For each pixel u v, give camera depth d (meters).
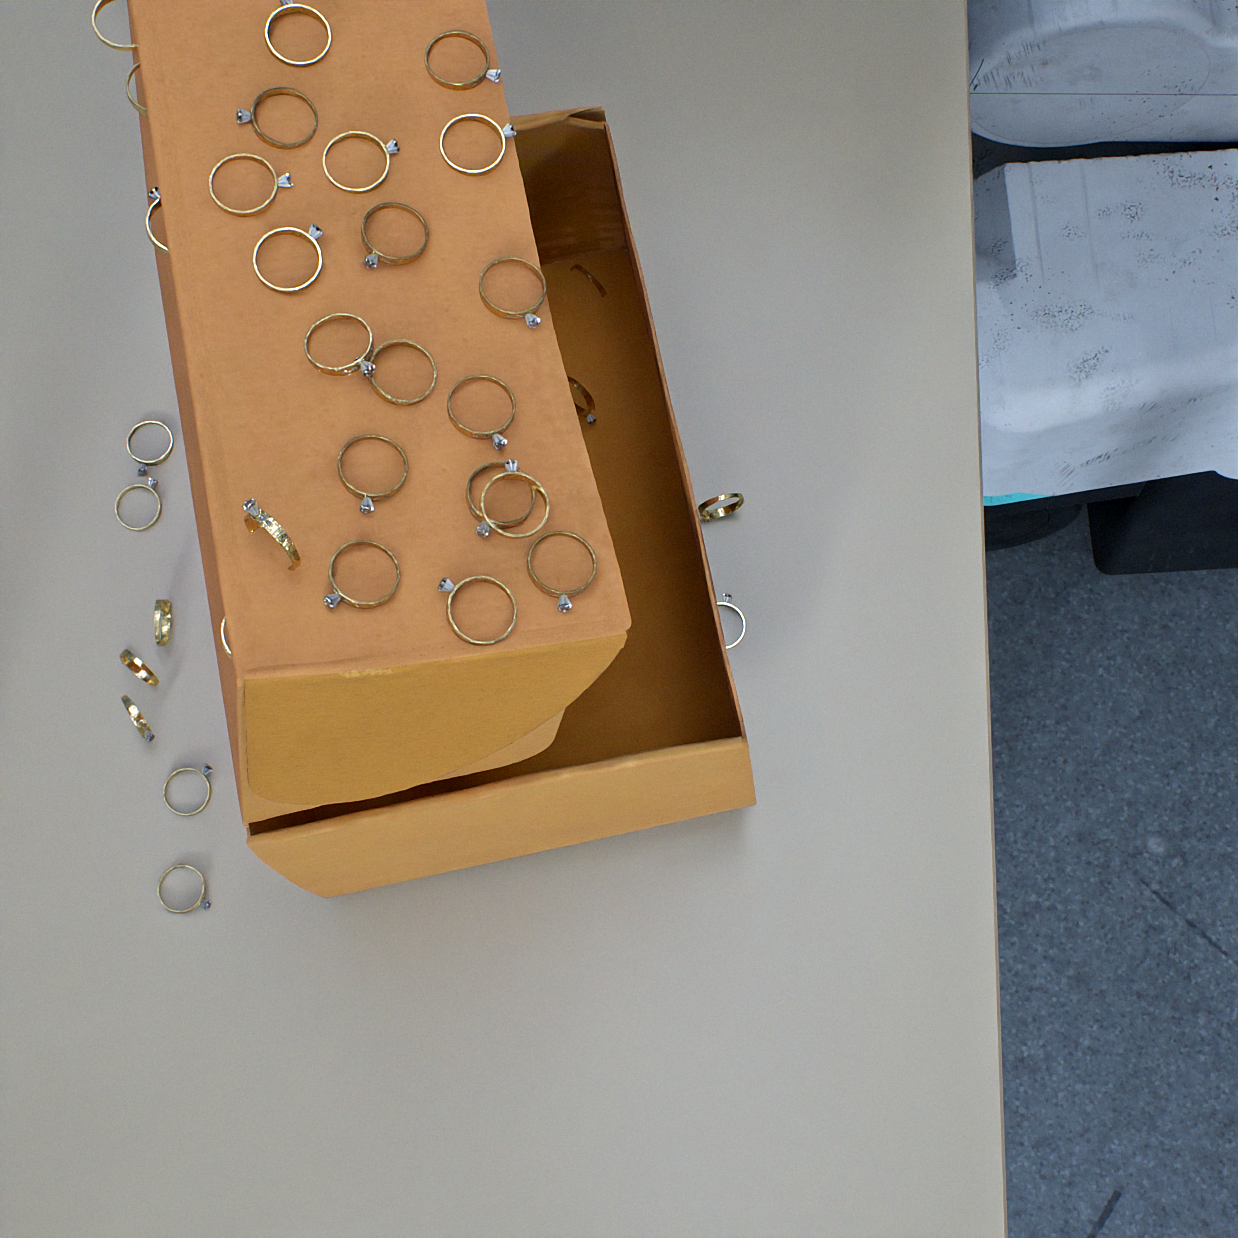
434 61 0.594
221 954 0.794
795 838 0.804
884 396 0.846
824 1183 0.774
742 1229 0.770
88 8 0.887
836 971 0.792
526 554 0.551
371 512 0.545
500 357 0.568
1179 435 1.282
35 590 0.827
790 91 0.878
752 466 0.839
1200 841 1.526
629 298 0.840
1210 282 1.224
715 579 0.828
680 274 0.859
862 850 0.803
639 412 0.826
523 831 0.727
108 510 0.835
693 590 0.804
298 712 0.545
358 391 0.557
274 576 0.537
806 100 0.877
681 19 0.886
